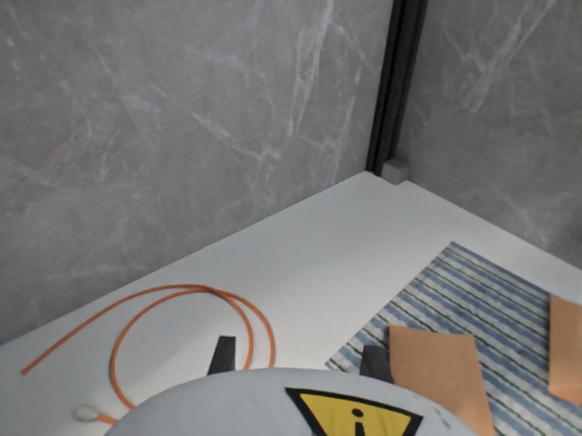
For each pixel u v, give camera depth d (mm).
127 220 464
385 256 567
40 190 379
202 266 543
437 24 576
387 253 572
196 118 456
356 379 58
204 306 486
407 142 707
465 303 492
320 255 566
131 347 436
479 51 544
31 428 361
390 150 728
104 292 495
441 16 567
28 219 385
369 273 538
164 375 409
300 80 535
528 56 498
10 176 354
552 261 564
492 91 552
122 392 393
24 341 438
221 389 55
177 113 437
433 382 380
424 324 465
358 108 655
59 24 321
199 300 494
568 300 503
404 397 56
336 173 709
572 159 504
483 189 624
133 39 366
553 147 517
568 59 464
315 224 625
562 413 378
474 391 377
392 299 496
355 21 548
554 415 376
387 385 59
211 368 78
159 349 435
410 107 672
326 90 580
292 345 443
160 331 454
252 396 52
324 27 516
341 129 653
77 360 421
